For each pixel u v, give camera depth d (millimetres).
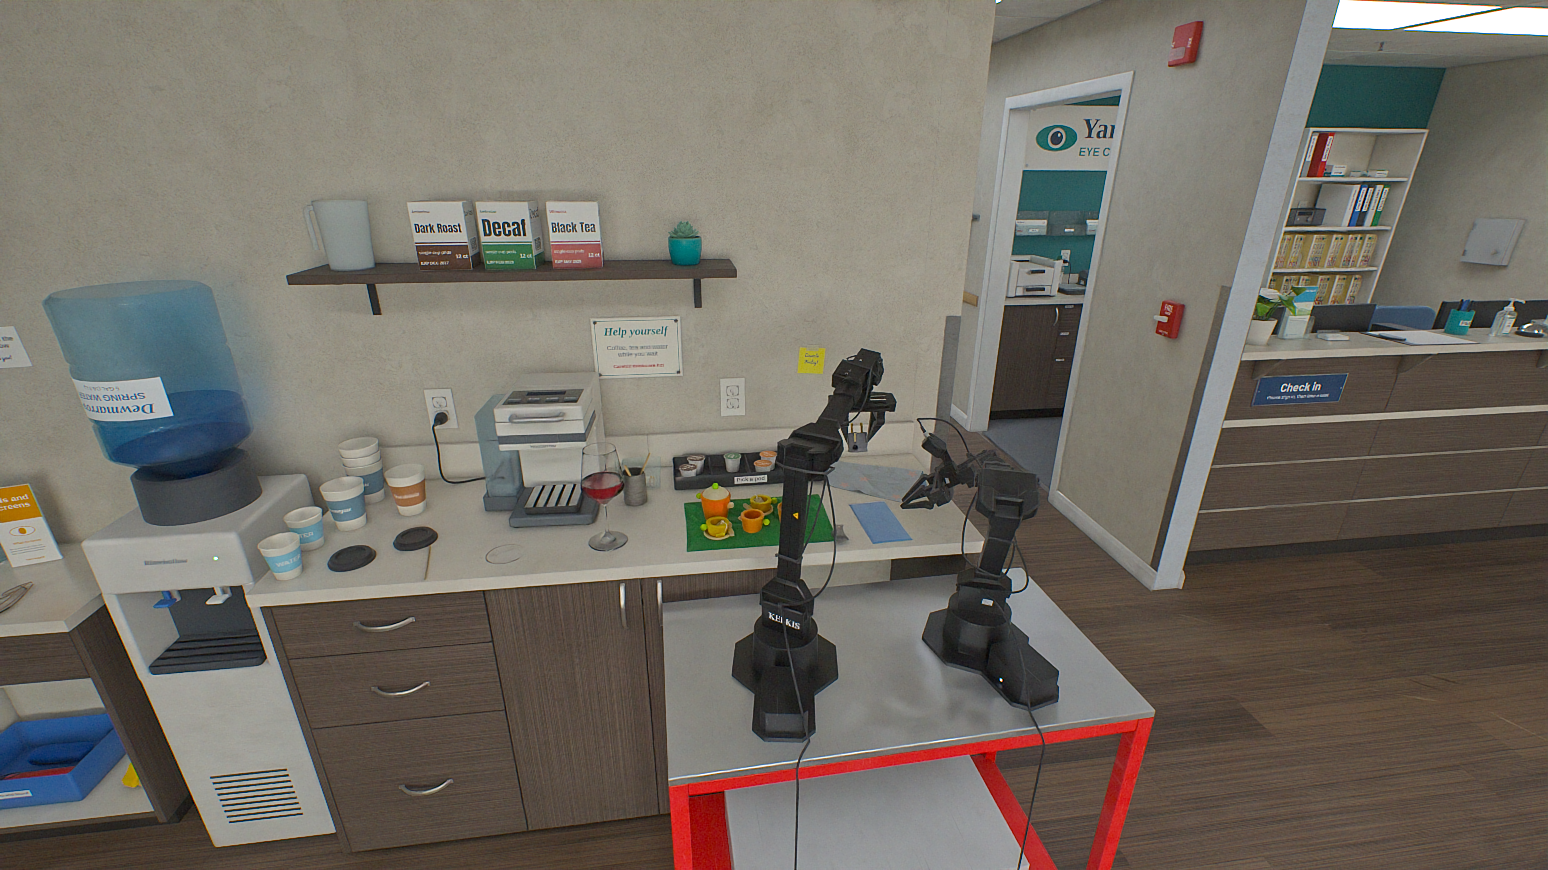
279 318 1674
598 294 1762
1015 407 4809
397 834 1677
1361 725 2210
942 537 1578
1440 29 3637
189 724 1626
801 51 1618
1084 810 1911
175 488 1469
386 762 1590
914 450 2071
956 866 1426
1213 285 2508
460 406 1821
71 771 1761
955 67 1680
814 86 1650
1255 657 2518
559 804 1717
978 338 4461
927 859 1440
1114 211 3048
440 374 1781
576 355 1814
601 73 1575
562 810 1726
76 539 1807
